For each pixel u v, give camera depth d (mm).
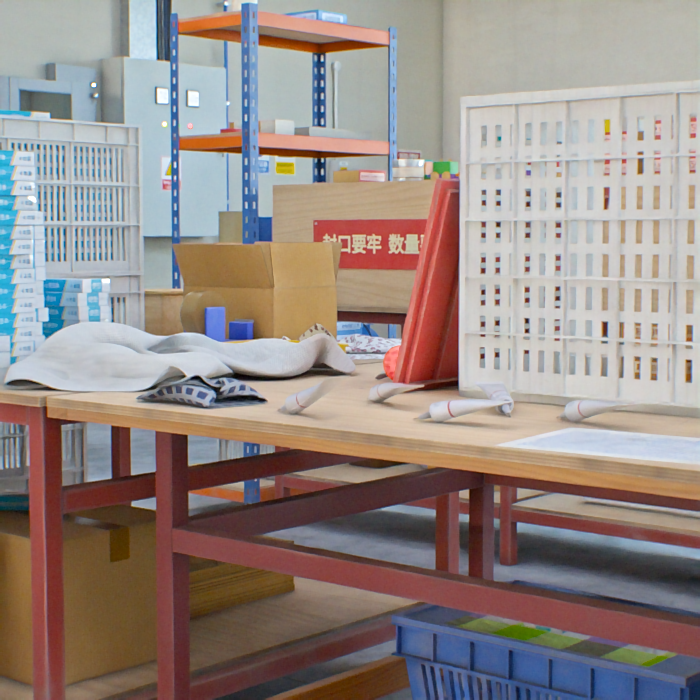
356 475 5073
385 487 2870
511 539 4543
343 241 4866
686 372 2306
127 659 2814
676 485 1672
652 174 2161
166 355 2543
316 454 2984
